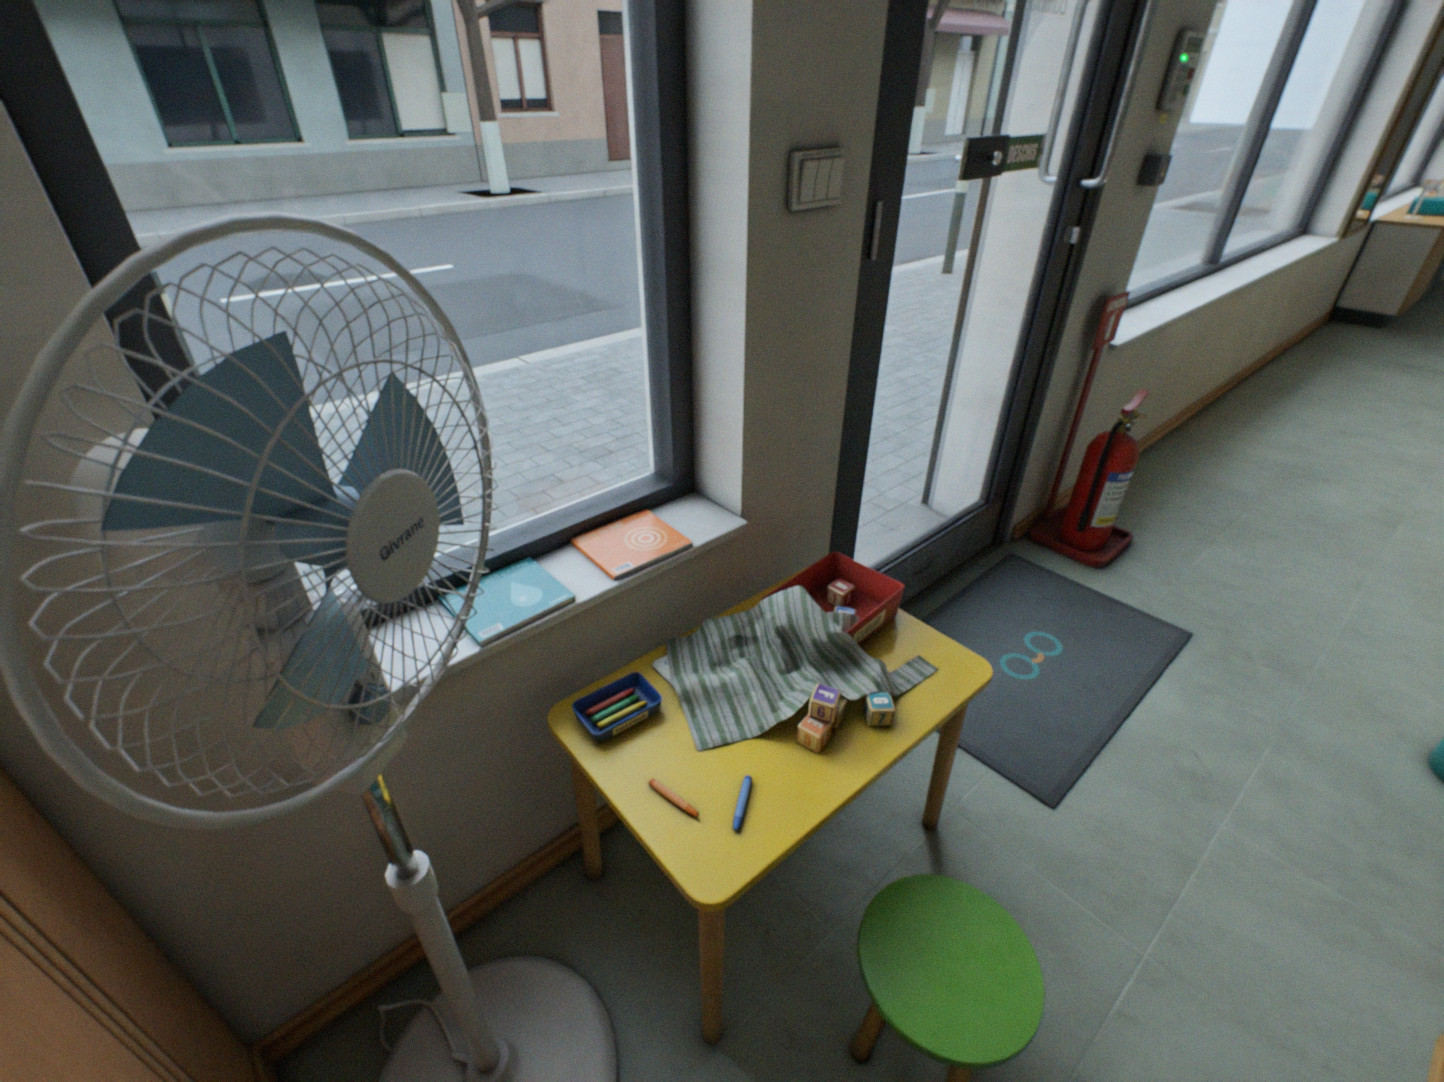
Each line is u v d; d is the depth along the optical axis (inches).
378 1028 45.58
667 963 48.85
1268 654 74.98
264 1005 42.20
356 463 20.79
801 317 48.23
